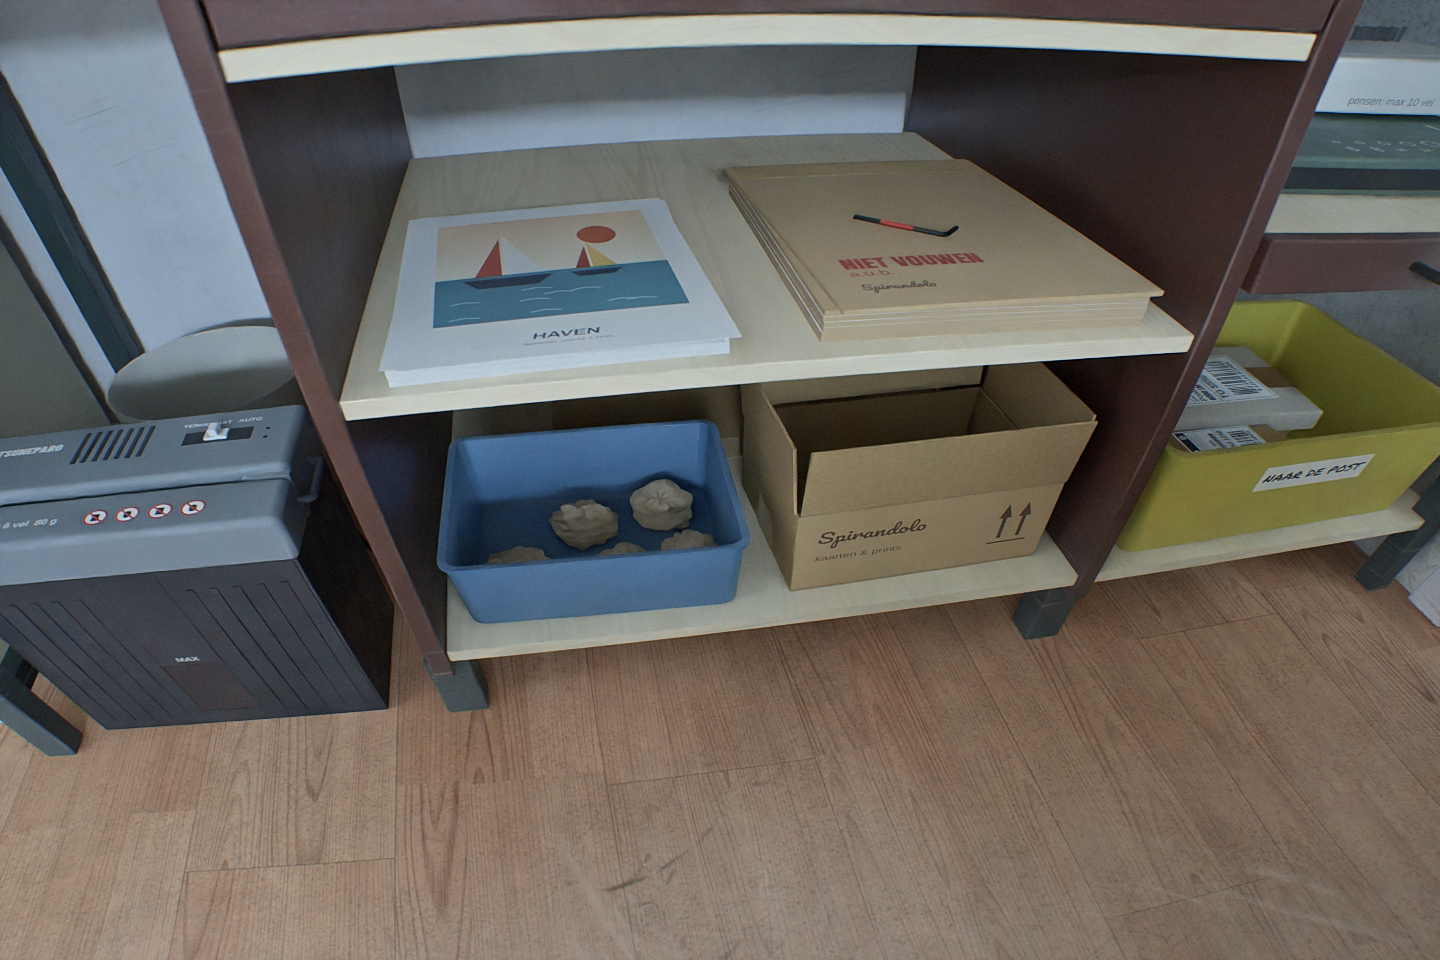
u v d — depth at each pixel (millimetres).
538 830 772
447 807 790
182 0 346
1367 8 891
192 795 788
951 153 946
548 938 685
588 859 748
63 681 769
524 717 877
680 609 812
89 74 853
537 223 743
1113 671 912
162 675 783
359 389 557
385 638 928
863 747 845
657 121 1021
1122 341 608
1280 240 542
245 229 440
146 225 1003
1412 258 568
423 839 761
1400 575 1001
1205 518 834
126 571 662
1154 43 435
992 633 962
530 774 822
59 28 812
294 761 826
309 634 765
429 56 392
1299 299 1104
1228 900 690
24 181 880
